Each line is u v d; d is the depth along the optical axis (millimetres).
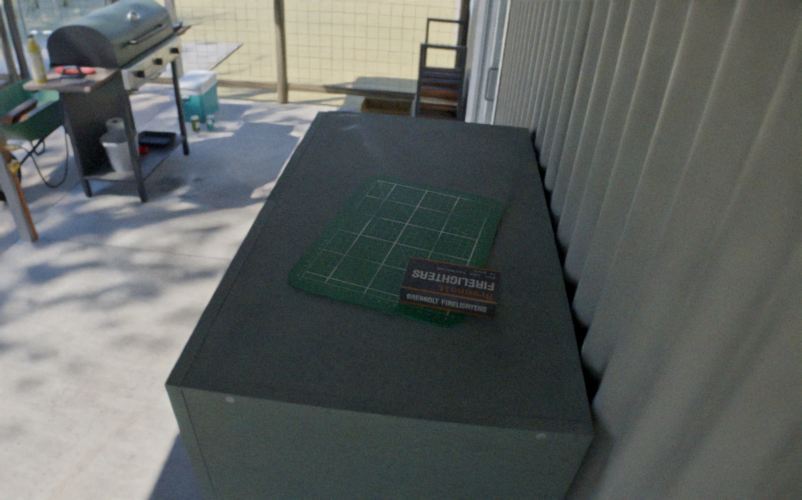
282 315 617
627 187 533
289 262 695
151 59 3237
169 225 3311
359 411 515
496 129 1066
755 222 294
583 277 624
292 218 777
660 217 455
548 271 705
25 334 2494
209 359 557
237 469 603
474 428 511
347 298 642
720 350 334
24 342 2452
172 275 2928
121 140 3570
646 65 477
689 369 361
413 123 1068
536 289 675
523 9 1361
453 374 558
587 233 658
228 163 3990
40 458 1965
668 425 388
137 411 2196
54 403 2186
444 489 578
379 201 821
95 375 2331
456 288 631
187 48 6335
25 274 2858
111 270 2932
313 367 557
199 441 579
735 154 337
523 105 1212
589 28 728
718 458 302
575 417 518
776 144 273
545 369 568
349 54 6357
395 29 7417
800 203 266
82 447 2028
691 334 354
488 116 2792
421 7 8689
